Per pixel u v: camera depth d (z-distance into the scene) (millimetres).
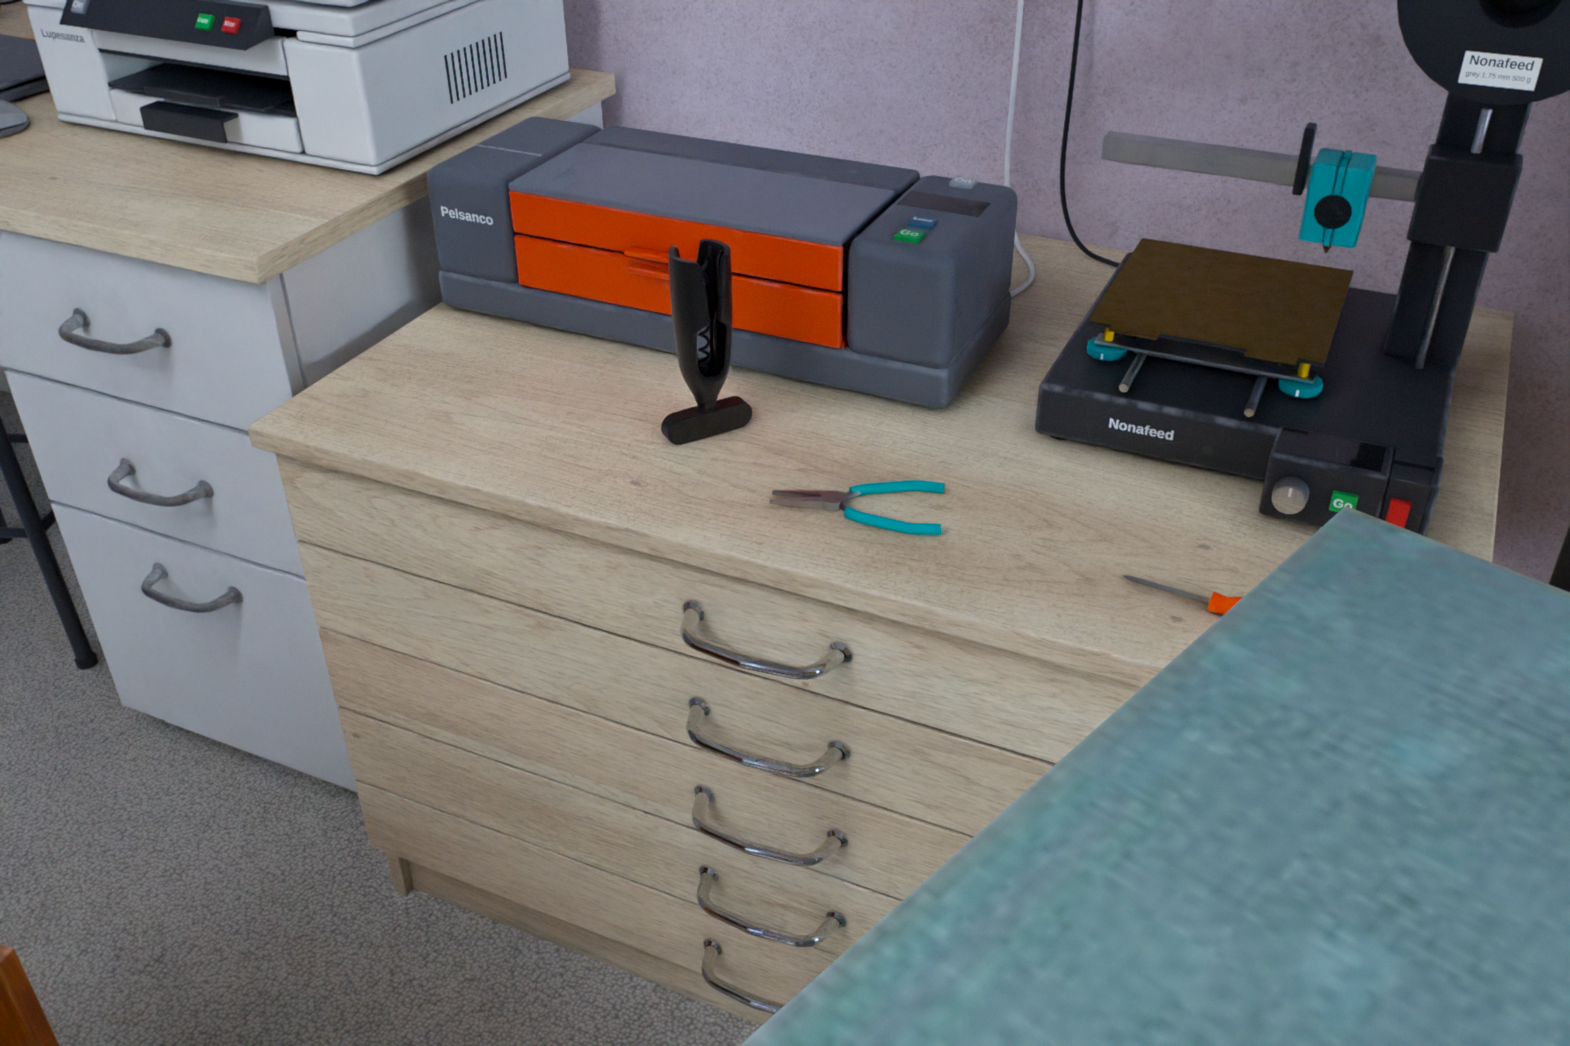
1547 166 1346
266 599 1534
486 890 1480
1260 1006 417
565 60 1651
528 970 1507
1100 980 425
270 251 1259
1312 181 1090
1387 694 533
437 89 1454
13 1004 775
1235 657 552
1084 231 1576
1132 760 504
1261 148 1450
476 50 1497
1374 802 486
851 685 1101
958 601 1016
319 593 1337
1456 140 1102
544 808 1360
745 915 1310
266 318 1303
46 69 1523
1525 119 1075
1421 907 447
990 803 1102
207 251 1262
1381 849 468
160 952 1532
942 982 425
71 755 1792
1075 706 1016
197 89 1461
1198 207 1508
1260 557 1058
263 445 1240
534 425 1234
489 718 1323
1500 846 469
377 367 1329
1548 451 1482
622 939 1418
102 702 1877
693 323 1137
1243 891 453
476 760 1367
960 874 460
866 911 1233
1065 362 1206
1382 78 1368
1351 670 545
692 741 1156
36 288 1427
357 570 1294
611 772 1286
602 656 1209
